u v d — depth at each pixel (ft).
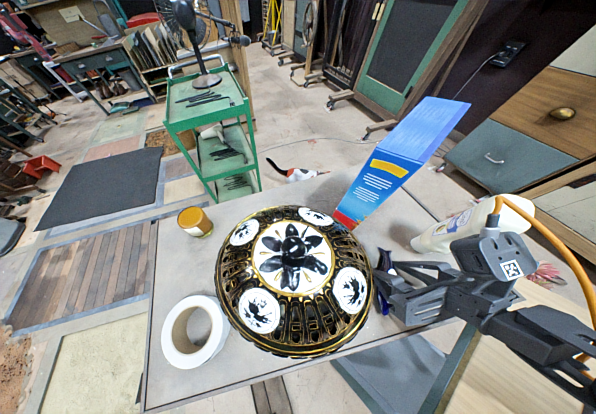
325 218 0.626
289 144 6.204
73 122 10.081
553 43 3.291
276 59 11.186
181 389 0.856
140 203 5.563
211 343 0.814
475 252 0.499
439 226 0.916
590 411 0.756
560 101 2.672
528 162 3.140
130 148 7.576
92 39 8.188
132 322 3.705
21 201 6.389
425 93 5.527
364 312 0.549
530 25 3.460
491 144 3.516
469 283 0.595
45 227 5.551
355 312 0.503
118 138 8.237
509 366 0.874
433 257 1.025
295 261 0.508
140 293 3.969
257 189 4.660
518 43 3.591
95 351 3.513
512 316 0.521
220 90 2.888
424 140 0.604
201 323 1.003
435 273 0.979
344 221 1.076
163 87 10.228
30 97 12.039
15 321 4.018
